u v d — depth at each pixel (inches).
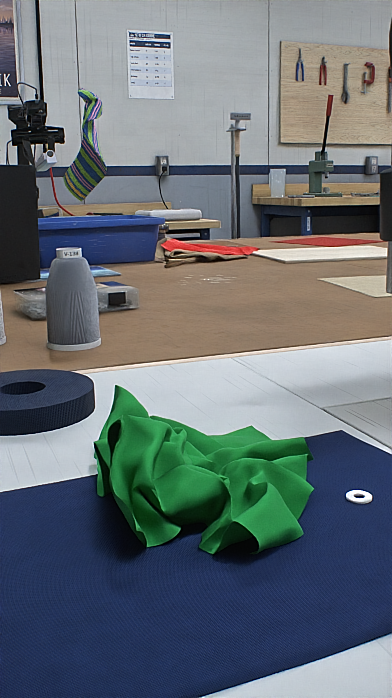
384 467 18.14
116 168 158.72
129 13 151.97
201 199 167.80
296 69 167.96
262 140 170.11
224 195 169.71
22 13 144.06
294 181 175.70
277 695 10.12
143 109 157.92
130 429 15.44
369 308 41.52
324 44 169.45
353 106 176.09
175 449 15.51
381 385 25.75
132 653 11.02
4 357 30.93
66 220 73.19
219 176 168.16
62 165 154.20
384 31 175.53
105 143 156.54
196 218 138.68
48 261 64.64
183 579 13.18
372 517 15.49
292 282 52.86
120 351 31.71
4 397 22.24
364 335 34.21
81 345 32.03
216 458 17.96
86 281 31.81
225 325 37.15
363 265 63.14
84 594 12.73
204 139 164.73
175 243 73.01
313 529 15.03
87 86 152.30
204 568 13.56
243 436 20.61
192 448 17.71
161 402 24.17
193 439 19.26
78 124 153.45
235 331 35.60
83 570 13.55
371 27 173.96
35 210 54.53
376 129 179.98
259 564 13.68
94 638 11.45
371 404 23.56
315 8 167.41
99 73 152.60
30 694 10.07
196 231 137.43
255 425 21.72
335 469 18.15
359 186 181.61
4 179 52.40
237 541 13.94
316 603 12.31
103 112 154.83
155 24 154.56
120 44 152.80
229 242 88.61
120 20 151.62
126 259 67.92
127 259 67.97
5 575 13.35
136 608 12.28
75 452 19.73
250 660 10.83
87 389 22.99
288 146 172.97
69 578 13.27
